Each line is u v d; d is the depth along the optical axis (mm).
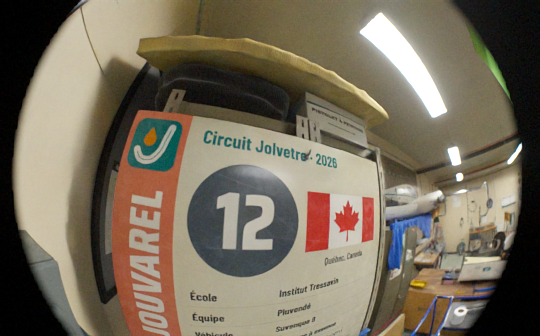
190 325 166
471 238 1723
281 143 302
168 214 207
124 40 190
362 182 367
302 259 266
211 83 309
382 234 382
